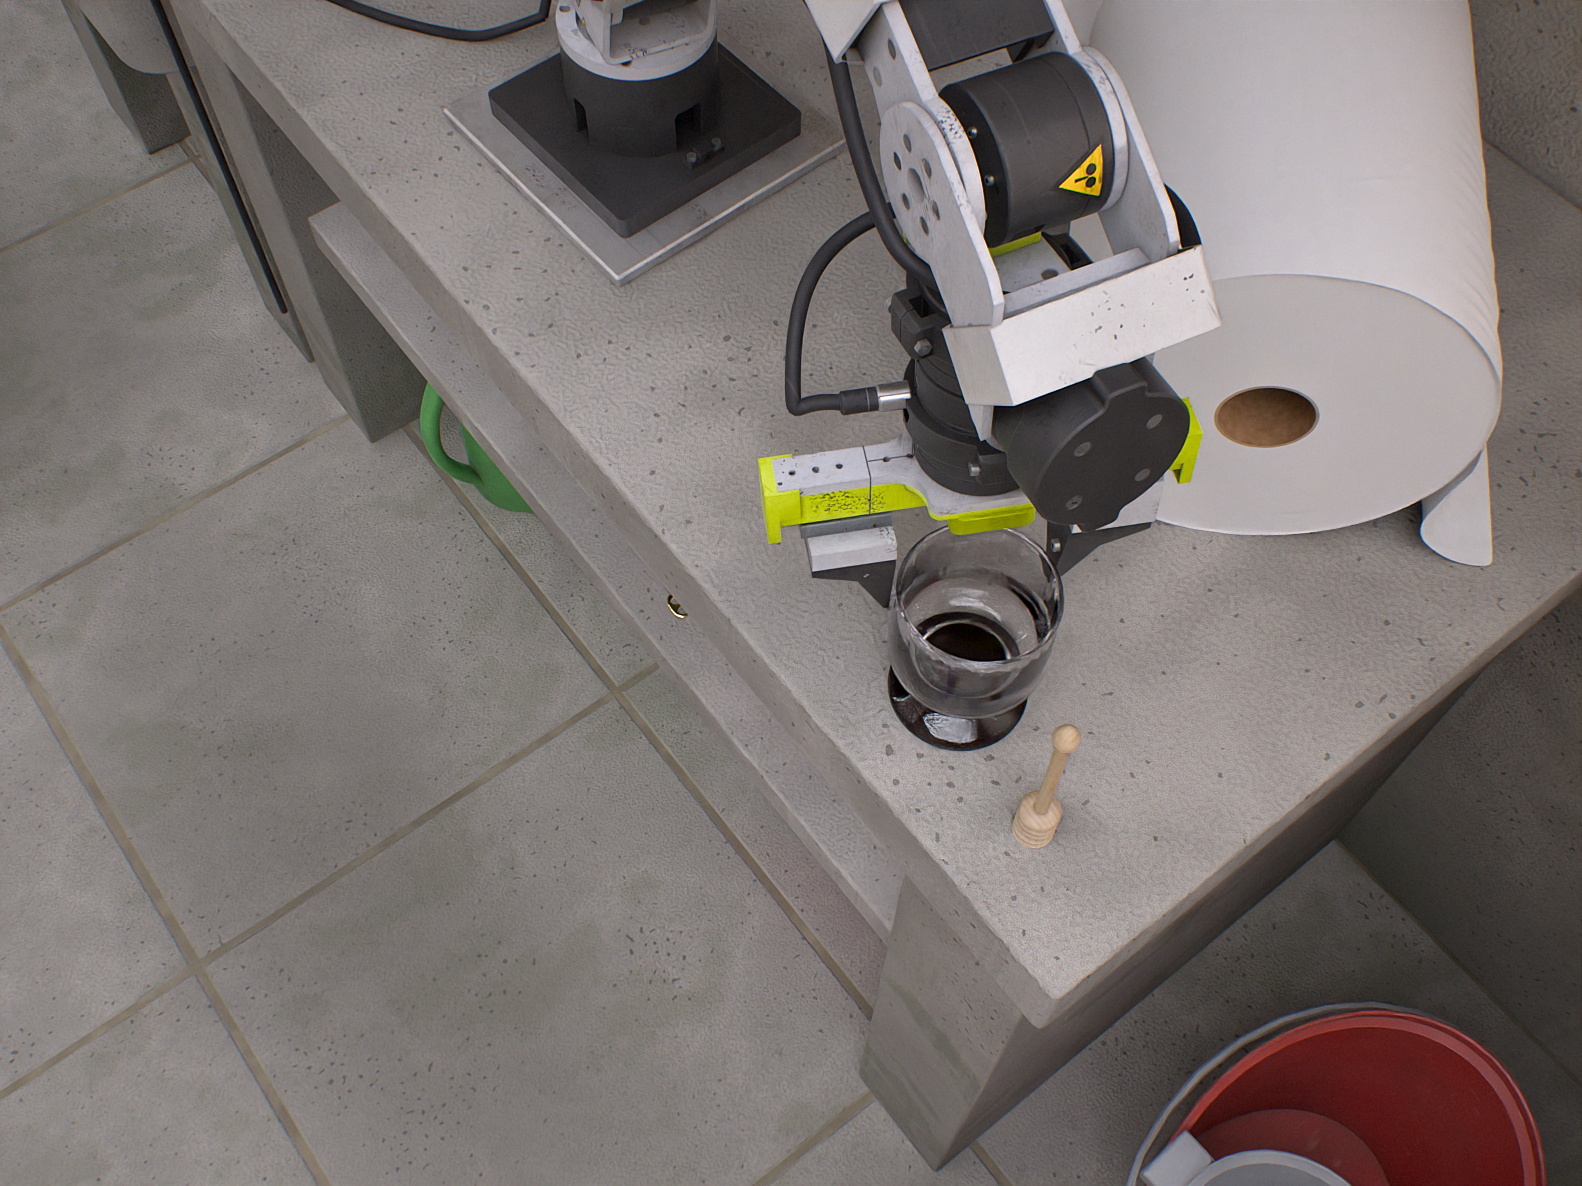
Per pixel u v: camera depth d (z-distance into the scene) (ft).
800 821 3.962
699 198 3.076
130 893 5.096
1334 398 2.378
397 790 5.289
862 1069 4.715
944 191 1.624
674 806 5.271
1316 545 2.724
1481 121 3.229
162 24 3.770
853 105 1.730
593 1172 4.676
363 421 5.876
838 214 3.103
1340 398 2.376
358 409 5.810
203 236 6.532
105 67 6.372
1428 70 2.418
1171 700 2.569
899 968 3.666
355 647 5.562
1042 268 1.834
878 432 2.835
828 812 3.969
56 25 7.171
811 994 4.955
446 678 5.504
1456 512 2.748
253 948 5.008
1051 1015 2.416
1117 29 2.666
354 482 5.918
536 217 3.090
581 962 4.998
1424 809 4.739
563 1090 4.796
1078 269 1.708
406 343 4.746
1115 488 1.791
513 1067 4.829
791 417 2.850
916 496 2.134
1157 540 2.725
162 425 6.041
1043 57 1.681
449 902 5.093
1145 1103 4.797
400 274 4.853
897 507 2.147
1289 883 5.159
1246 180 2.271
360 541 5.786
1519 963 4.768
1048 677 2.588
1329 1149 4.721
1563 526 2.750
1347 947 5.052
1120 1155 4.719
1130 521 2.195
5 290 6.373
